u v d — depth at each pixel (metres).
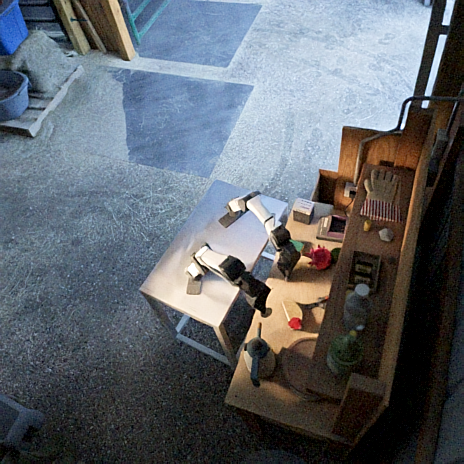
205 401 2.686
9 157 4.155
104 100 4.463
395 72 4.193
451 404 1.170
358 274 1.546
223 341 2.261
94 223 3.574
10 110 4.147
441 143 1.956
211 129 4.041
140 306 3.104
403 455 1.630
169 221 3.500
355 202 1.817
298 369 1.707
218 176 3.708
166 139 4.035
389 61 4.295
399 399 1.955
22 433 2.554
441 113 2.071
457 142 1.793
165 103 4.325
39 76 4.308
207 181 3.695
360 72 4.249
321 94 4.136
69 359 2.941
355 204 1.811
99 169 3.920
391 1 4.902
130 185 3.767
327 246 2.217
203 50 4.751
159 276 2.283
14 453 2.332
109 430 2.648
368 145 1.893
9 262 3.454
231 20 5.021
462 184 1.671
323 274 2.131
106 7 4.282
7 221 3.699
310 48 4.554
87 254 3.409
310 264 2.170
